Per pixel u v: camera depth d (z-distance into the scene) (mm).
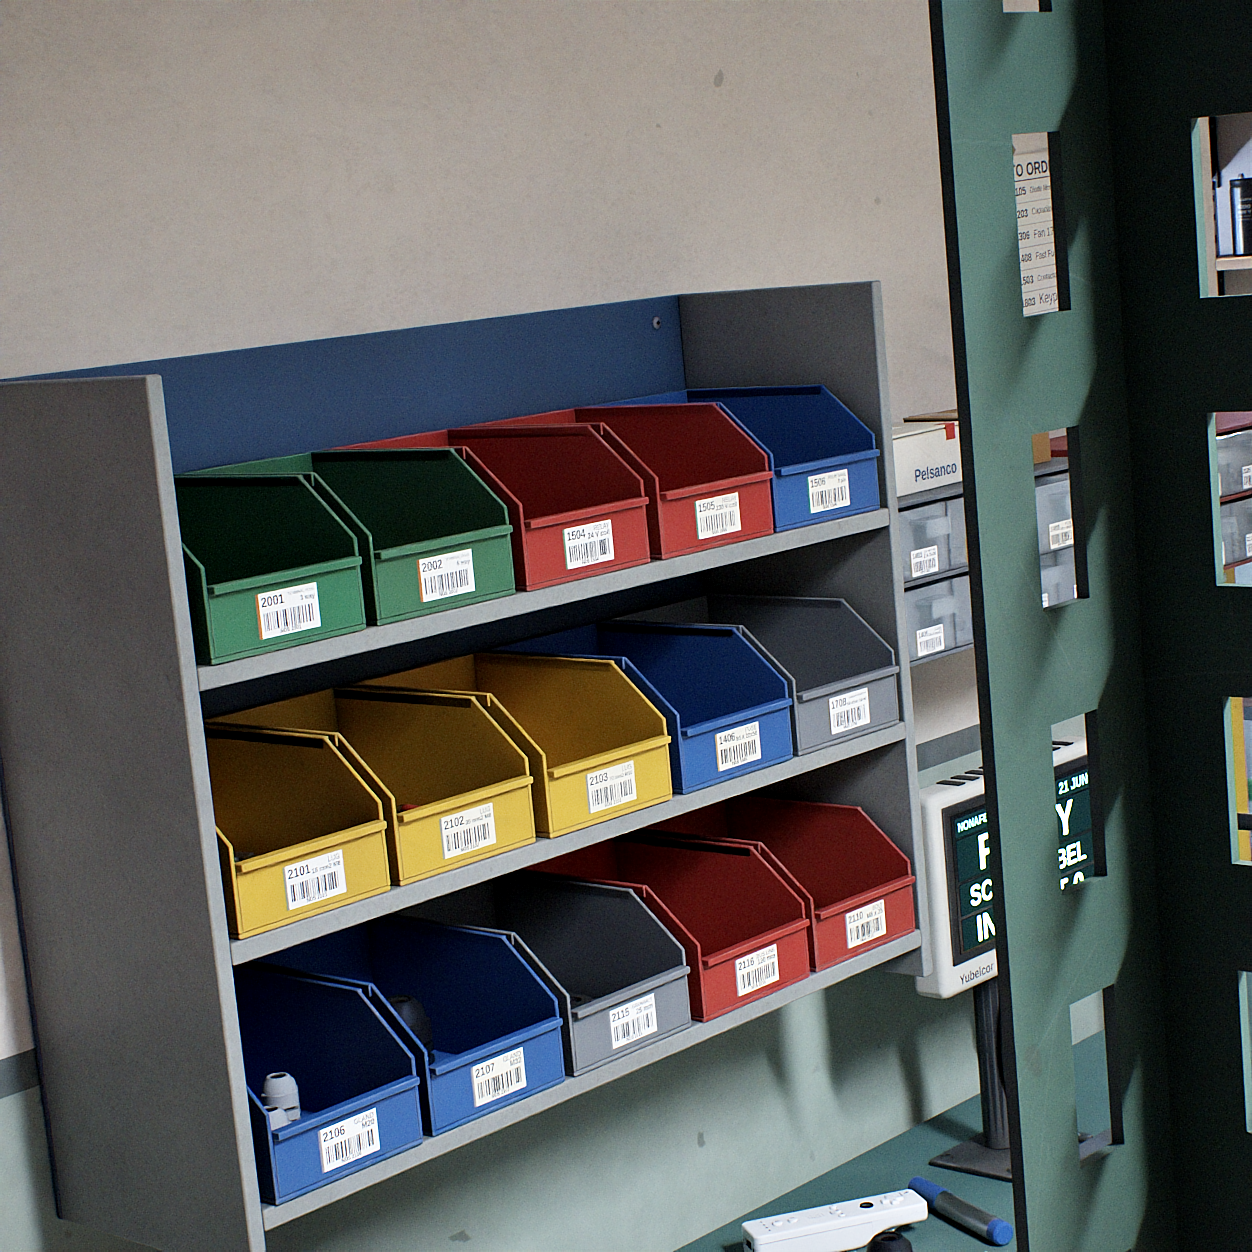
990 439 333
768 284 2205
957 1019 2450
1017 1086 344
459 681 1935
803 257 2237
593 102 2042
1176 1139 373
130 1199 1658
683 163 2121
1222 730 355
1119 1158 363
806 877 2118
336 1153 1623
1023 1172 346
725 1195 2216
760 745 1905
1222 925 361
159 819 1564
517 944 1792
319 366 1843
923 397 2369
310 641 1591
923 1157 2301
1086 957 355
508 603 1714
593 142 2044
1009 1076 345
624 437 1986
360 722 1839
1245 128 5148
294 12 1822
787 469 1910
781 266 2216
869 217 2301
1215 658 354
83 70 1697
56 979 1669
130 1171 1652
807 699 1933
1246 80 336
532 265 2001
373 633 1630
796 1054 2277
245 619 1553
